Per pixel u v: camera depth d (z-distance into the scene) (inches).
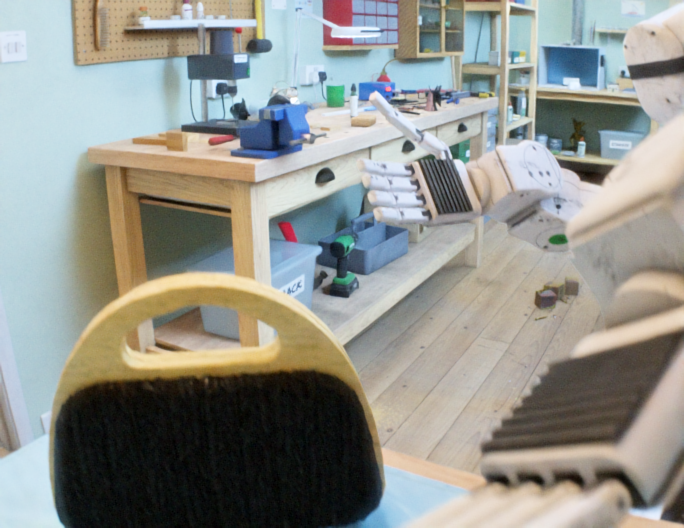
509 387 87.92
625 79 210.74
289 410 18.41
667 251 9.49
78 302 77.72
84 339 17.46
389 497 21.93
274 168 64.66
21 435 70.76
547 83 222.41
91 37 73.02
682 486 34.63
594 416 7.70
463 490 22.15
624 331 9.76
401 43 143.15
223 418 18.12
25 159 68.46
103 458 17.83
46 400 74.42
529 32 227.12
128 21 77.60
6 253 67.69
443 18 152.77
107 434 17.70
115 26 75.92
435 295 120.93
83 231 77.23
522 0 180.09
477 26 191.39
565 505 6.76
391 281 101.89
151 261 88.32
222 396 17.95
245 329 69.82
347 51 126.83
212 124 82.64
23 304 70.40
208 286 17.65
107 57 75.68
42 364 73.53
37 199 70.62
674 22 32.41
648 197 9.56
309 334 18.54
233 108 82.50
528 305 115.29
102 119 77.51
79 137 74.80
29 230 70.14
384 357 97.71
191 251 95.35
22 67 66.23
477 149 127.94
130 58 78.94
